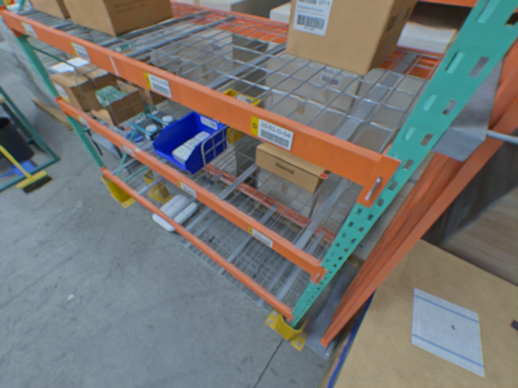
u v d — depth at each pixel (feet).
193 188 3.310
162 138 3.551
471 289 3.690
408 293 3.670
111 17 2.720
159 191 7.147
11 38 7.972
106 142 8.183
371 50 1.927
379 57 2.090
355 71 2.096
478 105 1.197
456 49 0.912
